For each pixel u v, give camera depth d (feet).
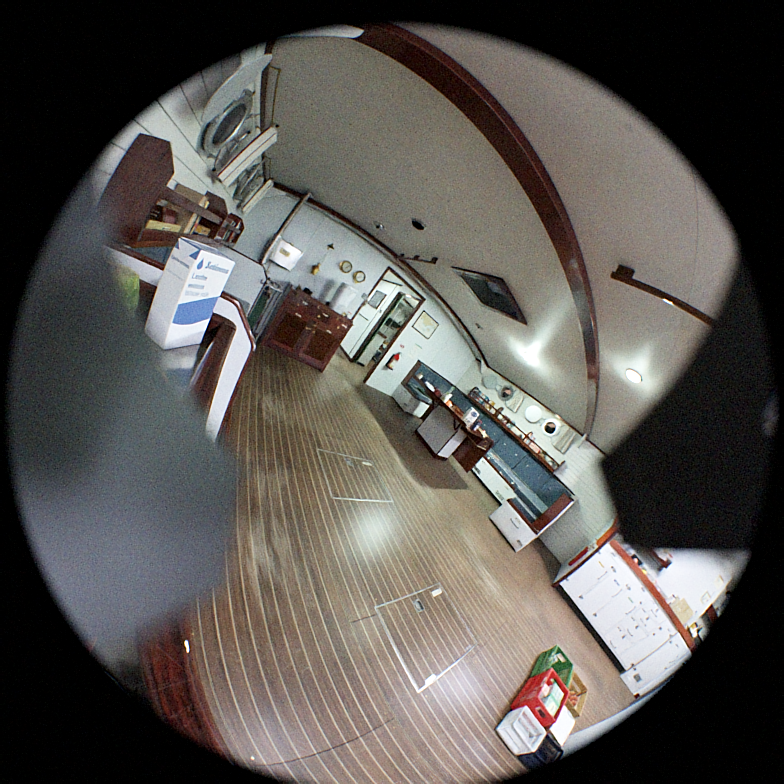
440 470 10.548
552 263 3.453
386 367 14.773
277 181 5.750
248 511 3.450
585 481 10.224
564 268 3.093
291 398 7.532
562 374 8.284
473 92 0.951
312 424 7.091
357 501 5.495
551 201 1.951
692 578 3.551
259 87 1.149
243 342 1.981
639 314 2.625
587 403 7.841
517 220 2.990
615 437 7.892
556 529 10.488
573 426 11.463
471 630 3.750
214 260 0.889
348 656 2.331
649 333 2.730
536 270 4.075
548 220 2.325
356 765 0.803
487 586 5.335
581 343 5.319
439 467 10.786
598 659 3.868
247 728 0.820
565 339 5.911
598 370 5.534
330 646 2.350
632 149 0.617
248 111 1.454
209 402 0.750
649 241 1.408
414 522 6.128
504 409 15.036
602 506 9.160
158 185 0.877
